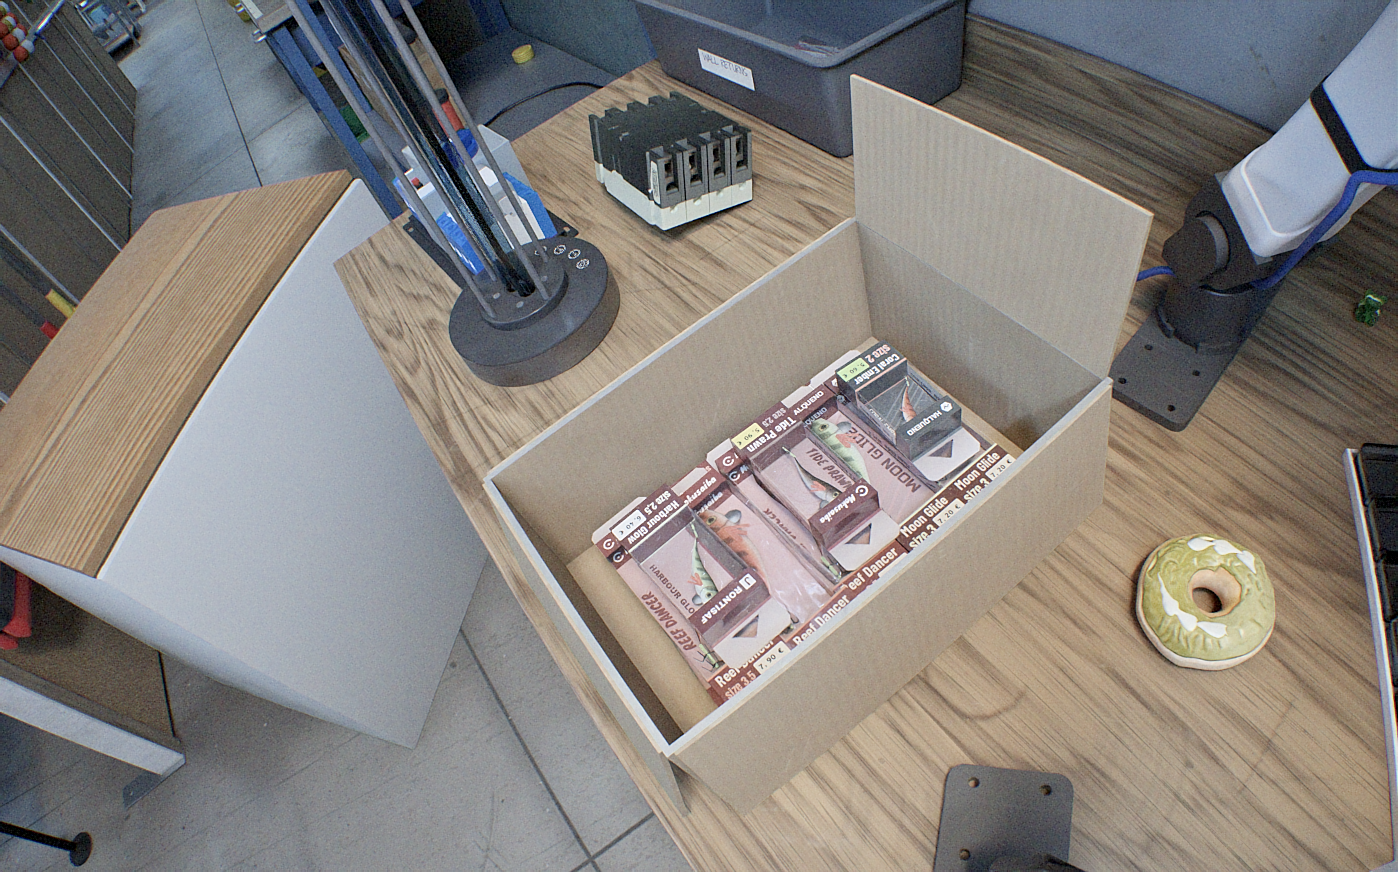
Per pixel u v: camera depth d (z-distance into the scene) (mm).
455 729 1436
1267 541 430
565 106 1589
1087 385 405
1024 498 392
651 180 674
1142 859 356
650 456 533
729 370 527
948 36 706
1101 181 643
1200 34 520
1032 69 692
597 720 483
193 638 998
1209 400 495
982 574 411
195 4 7117
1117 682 412
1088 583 450
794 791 428
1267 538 431
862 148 457
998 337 452
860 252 530
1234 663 381
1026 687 426
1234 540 437
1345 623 387
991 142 366
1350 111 287
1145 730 393
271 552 1093
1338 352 485
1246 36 487
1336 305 507
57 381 1113
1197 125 573
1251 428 474
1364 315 488
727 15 934
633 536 477
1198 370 499
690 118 709
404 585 1394
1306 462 449
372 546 1309
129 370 1044
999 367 472
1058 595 452
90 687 1392
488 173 730
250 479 1049
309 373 1147
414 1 1913
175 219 1330
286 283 1085
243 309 1034
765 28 947
